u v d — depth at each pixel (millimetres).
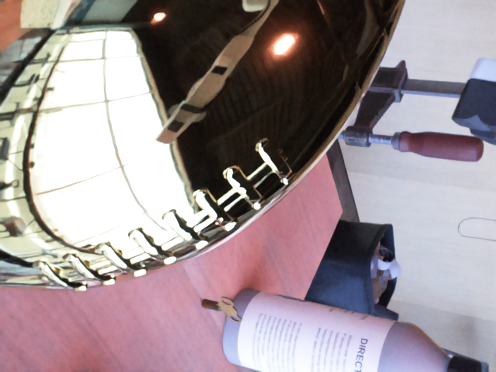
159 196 281
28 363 566
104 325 642
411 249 4404
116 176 274
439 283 4551
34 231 287
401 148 910
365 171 4035
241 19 269
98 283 325
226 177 286
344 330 773
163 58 263
